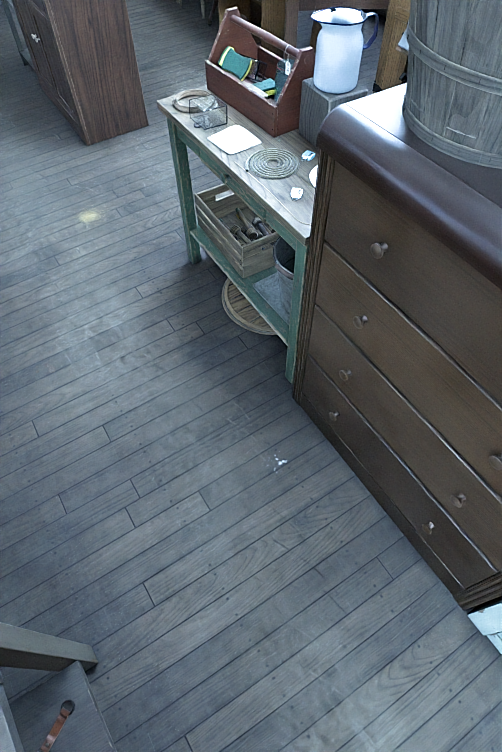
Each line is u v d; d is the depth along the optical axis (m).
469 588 1.334
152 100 3.193
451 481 1.163
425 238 0.866
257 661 1.364
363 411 1.398
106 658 1.371
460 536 1.246
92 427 1.800
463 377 0.952
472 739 1.248
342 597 1.459
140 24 3.954
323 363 1.481
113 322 2.088
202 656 1.373
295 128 1.549
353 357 1.301
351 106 0.947
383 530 1.573
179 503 1.632
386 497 1.546
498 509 1.049
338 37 1.232
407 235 0.903
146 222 2.466
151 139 2.914
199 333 2.048
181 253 2.330
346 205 1.019
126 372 1.939
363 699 1.307
